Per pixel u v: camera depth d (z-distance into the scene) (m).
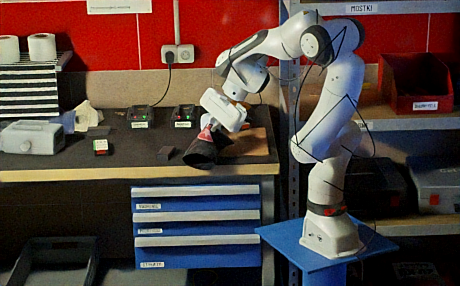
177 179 2.862
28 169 2.801
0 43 3.132
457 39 3.386
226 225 2.912
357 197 3.163
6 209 3.623
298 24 2.427
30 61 3.202
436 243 3.708
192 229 2.915
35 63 3.169
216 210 2.892
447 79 3.060
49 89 3.155
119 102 3.460
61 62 3.190
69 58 3.303
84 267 3.563
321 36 2.312
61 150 2.973
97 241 3.517
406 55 3.292
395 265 3.495
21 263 3.400
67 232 3.665
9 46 3.145
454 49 3.401
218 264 2.965
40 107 3.179
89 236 3.553
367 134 3.524
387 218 3.179
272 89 3.450
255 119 3.261
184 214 2.870
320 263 2.484
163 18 3.340
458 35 3.381
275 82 3.439
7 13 3.325
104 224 3.654
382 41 3.385
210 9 3.330
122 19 3.339
